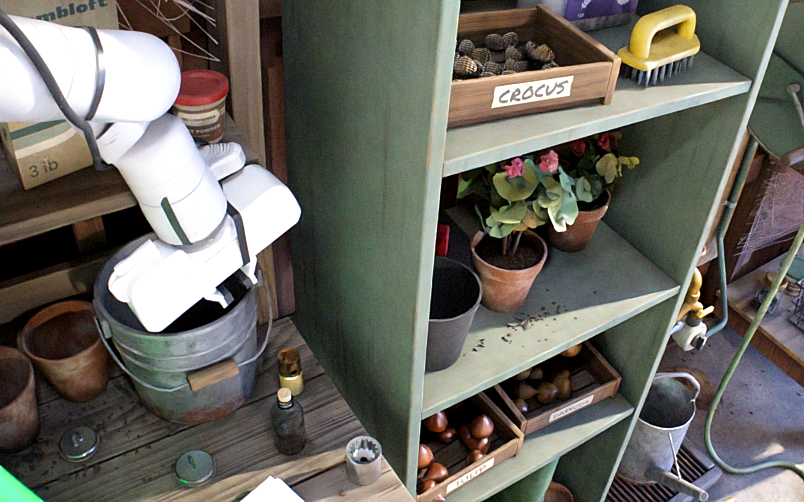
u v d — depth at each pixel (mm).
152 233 876
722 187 1107
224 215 696
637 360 1364
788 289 2331
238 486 815
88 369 825
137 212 1000
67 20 616
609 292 1177
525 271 1033
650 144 1186
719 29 1015
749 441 2086
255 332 896
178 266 666
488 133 764
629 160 1172
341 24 754
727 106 1044
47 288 843
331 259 970
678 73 968
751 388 2260
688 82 950
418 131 685
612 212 1305
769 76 1405
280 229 754
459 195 1008
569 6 978
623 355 1393
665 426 1959
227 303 758
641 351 1348
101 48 467
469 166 733
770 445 2084
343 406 939
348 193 860
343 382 1087
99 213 675
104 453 808
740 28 987
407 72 671
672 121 1135
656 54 915
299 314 1169
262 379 950
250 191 704
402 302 824
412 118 687
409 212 746
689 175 1139
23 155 642
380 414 996
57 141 665
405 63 670
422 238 743
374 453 863
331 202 912
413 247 761
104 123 554
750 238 2251
